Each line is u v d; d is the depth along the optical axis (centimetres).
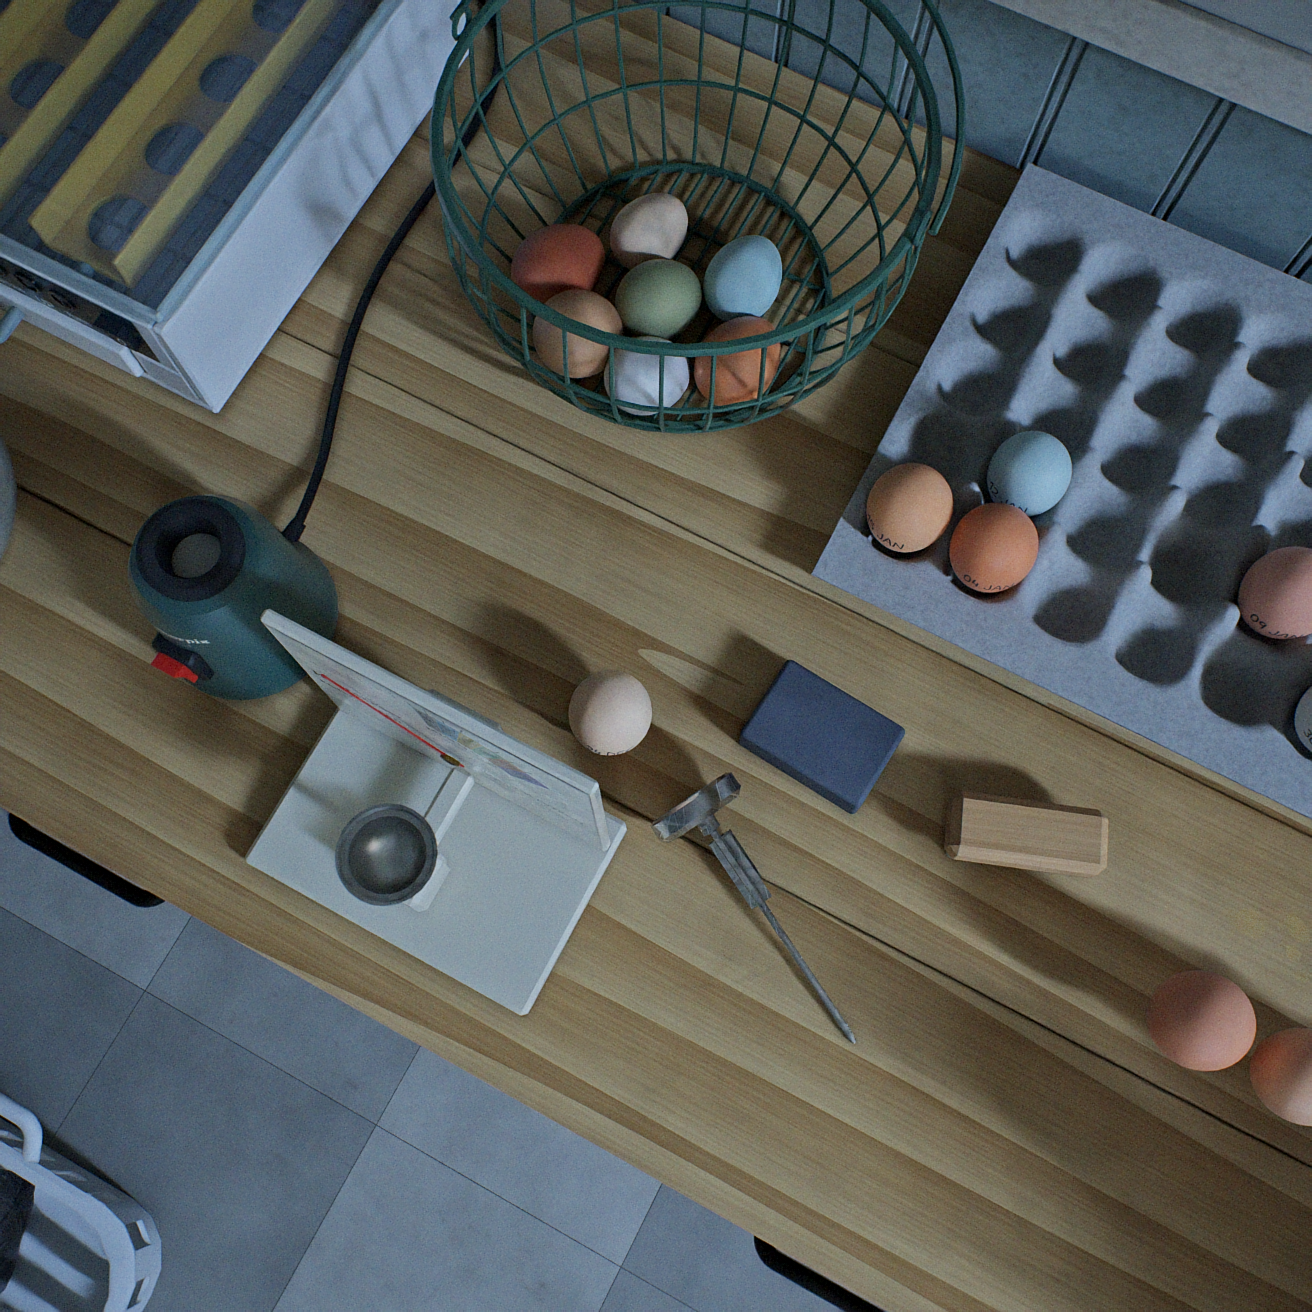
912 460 71.7
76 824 65.9
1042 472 65.0
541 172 77.4
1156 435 70.4
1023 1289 59.8
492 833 64.4
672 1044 62.9
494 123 78.4
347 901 63.4
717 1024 63.2
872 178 77.3
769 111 73.9
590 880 63.8
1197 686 66.1
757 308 71.2
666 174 77.4
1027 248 75.5
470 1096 143.7
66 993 146.8
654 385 68.1
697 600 69.5
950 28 71.5
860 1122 61.9
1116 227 73.6
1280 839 65.9
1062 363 73.6
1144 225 73.7
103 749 67.0
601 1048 62.8
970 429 70.1
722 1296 138.0
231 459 71.8
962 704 67.9
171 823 65.9
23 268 65.7
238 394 73.0
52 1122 142.8
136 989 146.9
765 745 64.8
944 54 73.3
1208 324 73.8
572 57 79.8
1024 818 62.9
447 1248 139.2
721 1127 61.8
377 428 72.4
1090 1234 60.5
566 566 70.1
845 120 78.5
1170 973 64.0
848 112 78.7
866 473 69.1
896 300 64.5
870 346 74.1
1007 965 64.0
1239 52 63.2
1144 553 67.9
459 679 68.2
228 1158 141.8
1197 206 74.0
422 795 65.0
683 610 69.4
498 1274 138.5
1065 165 76.1
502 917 63.2
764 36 78.8
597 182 77.2
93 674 68.2
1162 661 68.2
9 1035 145.4
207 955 148.1
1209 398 70.5
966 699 68.0
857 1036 63.0
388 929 63.1
